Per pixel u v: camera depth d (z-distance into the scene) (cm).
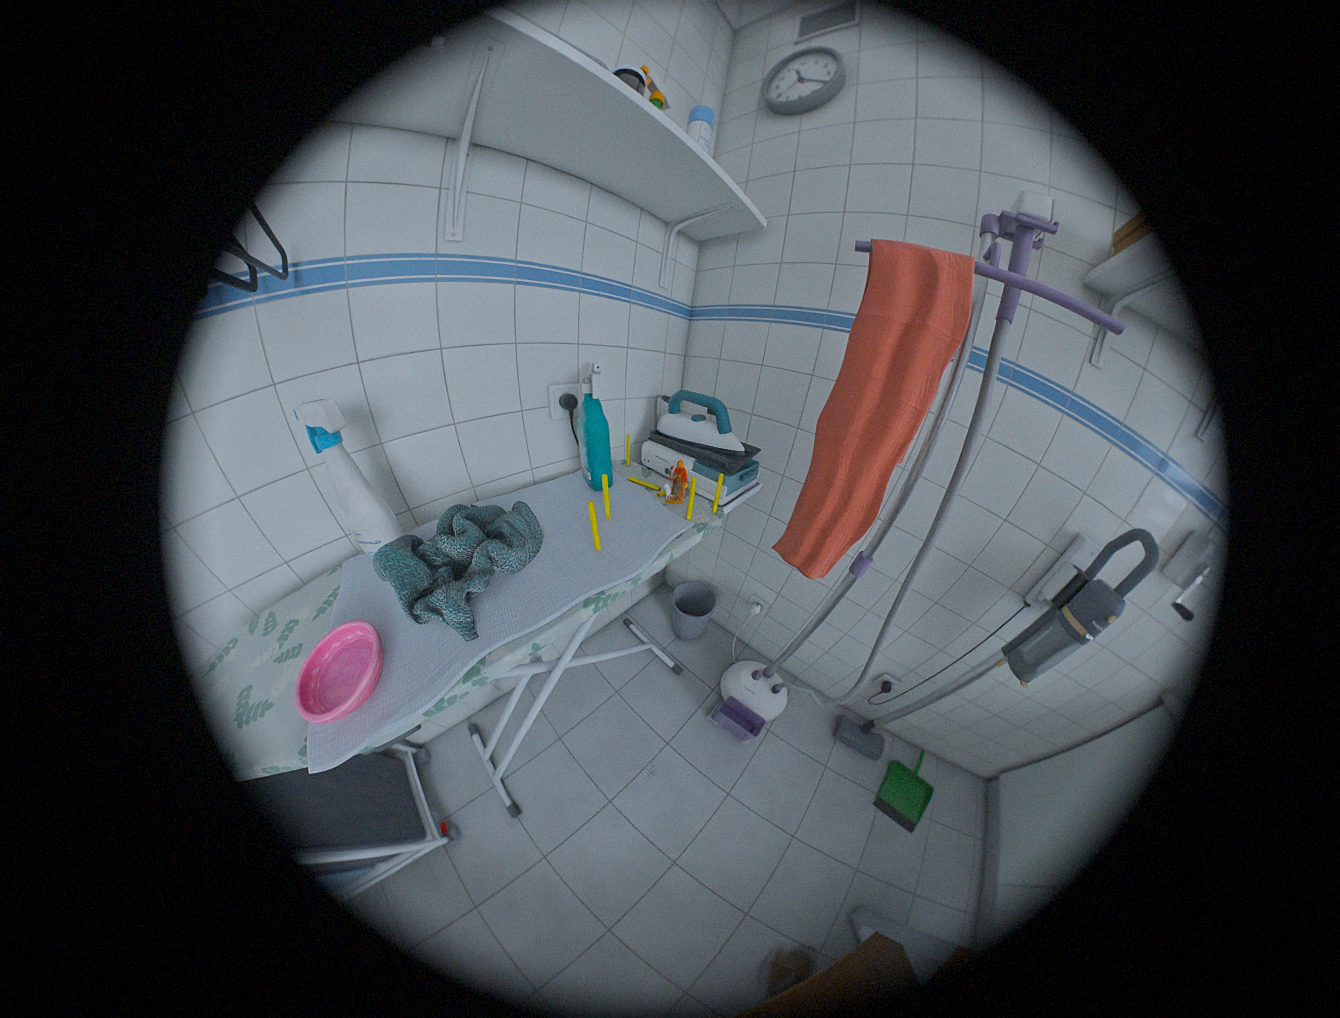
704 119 17.9
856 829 35.4
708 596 109.2
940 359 21.2
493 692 62.7
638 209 36.1
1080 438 15.3
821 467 38.7
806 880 23.7
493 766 43.7
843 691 77.9
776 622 90.6
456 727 49.1
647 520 43.6
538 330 38.7
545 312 37.6
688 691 86.2
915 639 53.3
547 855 25.7
